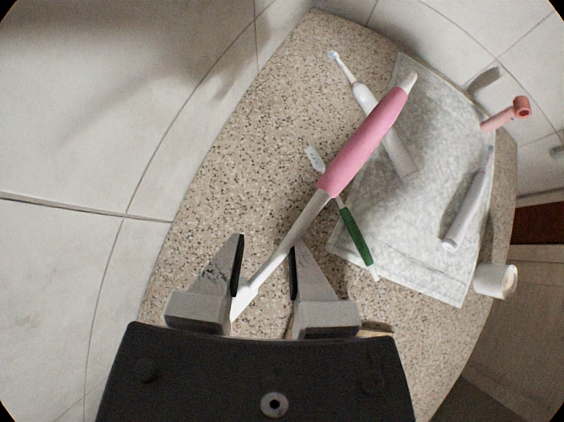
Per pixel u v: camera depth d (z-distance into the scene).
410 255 0.270
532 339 0.572
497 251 0.285
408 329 0.263
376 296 0.266
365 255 0.252
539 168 0.333
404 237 0.272
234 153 0.275
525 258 0.872
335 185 0.096
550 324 0.499
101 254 0.145
